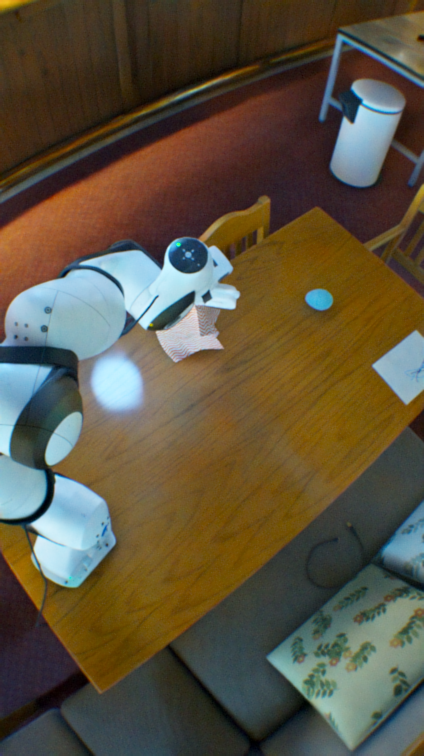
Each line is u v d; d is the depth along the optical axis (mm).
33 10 1801
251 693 1173
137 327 1324
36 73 2125
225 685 1186
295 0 2759
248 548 1074
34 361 502
